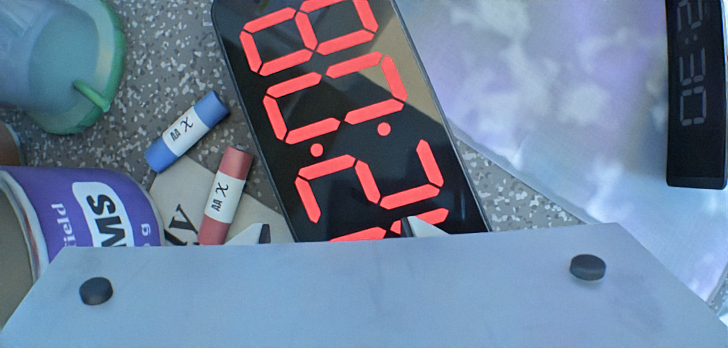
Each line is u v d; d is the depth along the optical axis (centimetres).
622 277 7.6
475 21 23.9
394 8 20.8
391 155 21.0
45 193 14.5
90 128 23.2
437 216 21.1
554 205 24.4
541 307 6.9
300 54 20.9
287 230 23.7
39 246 13.0
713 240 24.9
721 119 19.6
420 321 6.5
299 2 20.8
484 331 6.4
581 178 24.4
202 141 23.5
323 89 20.9
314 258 8.0
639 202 24.6
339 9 20.7
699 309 6.6
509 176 24.3
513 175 24.2
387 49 20.8
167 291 6.7
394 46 20.8
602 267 7.5
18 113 22.8
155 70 23.3
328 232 21.3
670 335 6.1
